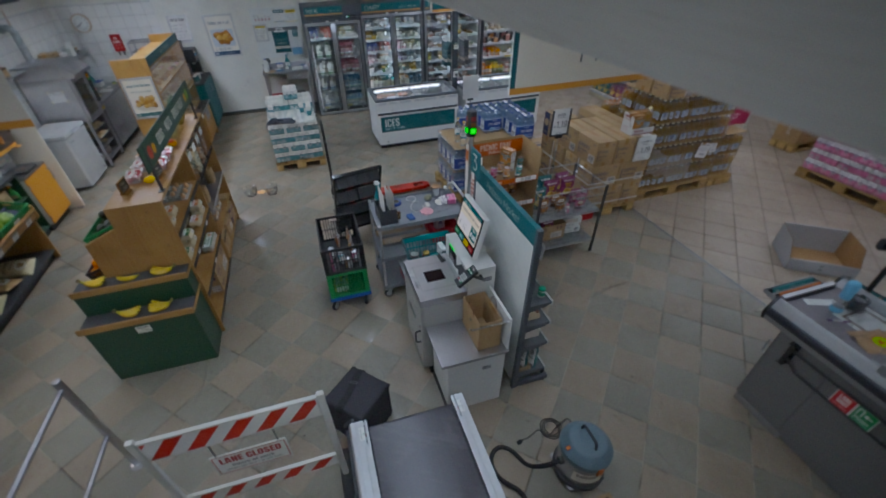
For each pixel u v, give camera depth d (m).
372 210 3.964
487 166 4.063
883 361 2.359
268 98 6.922
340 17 7.870
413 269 3.210
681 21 0.232
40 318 4.141
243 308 4.169
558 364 3.507
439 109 7.155
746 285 4.219
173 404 3.308
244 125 8.503
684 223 5.153
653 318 3.895
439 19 8.732
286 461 2.914
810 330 2.546
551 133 4.625
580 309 4.020
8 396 3.415
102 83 7.844
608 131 4.914
